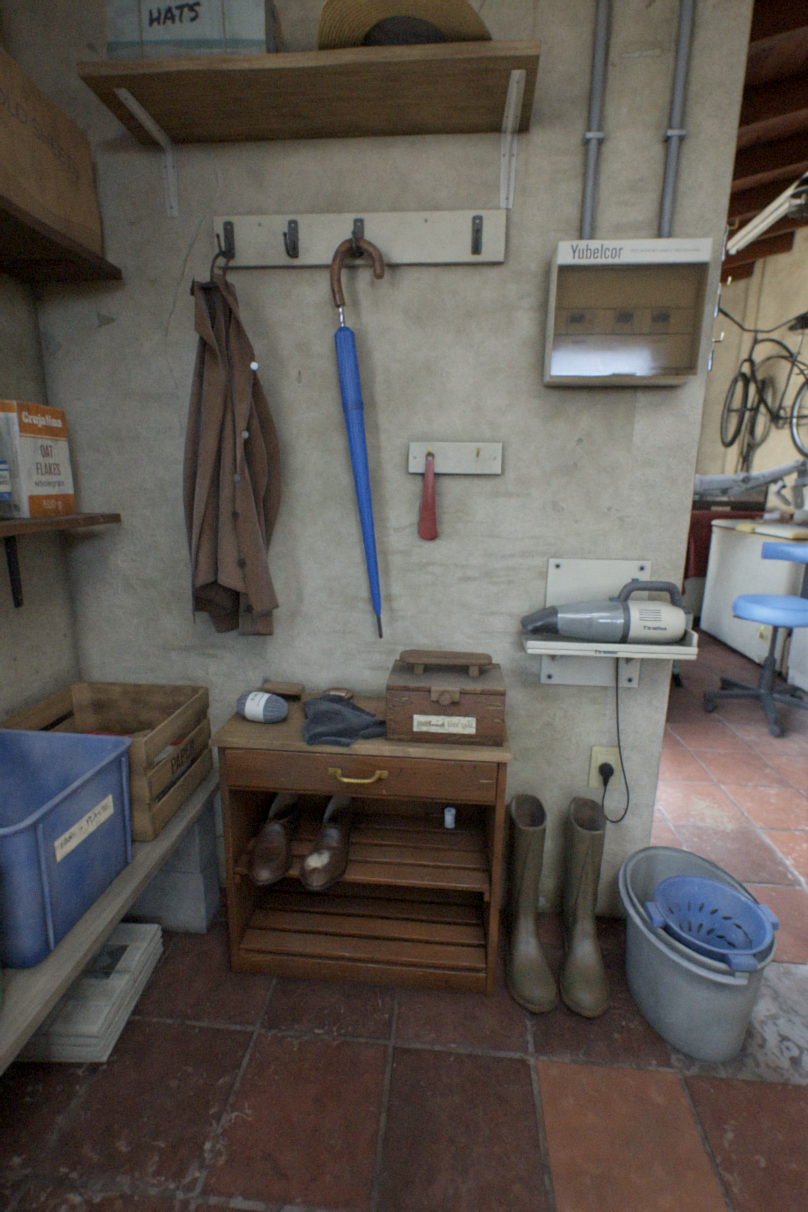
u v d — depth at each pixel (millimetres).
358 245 1183
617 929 1507
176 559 1436
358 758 1195
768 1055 1182
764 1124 1053
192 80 1030
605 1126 1046
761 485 4214
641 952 1245
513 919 1404
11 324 1257
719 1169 983
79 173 1144
